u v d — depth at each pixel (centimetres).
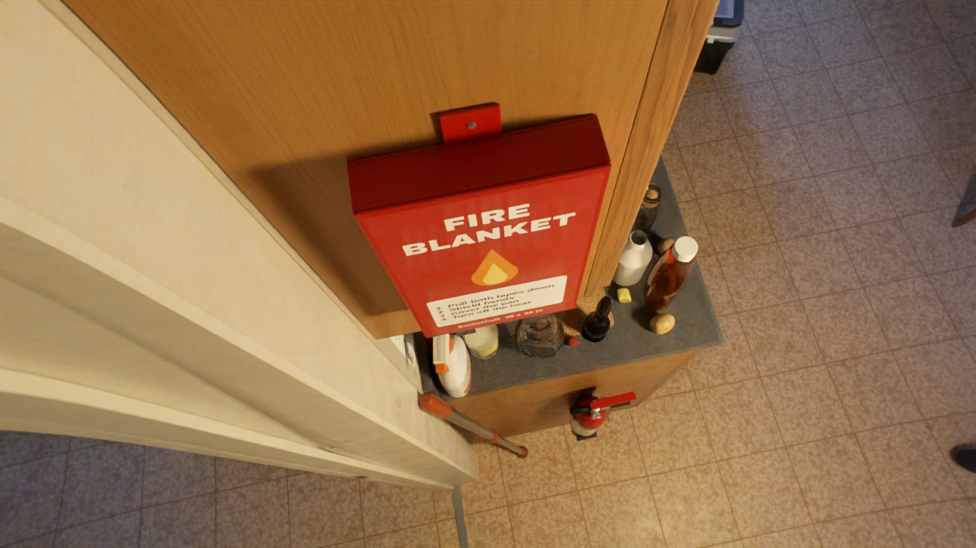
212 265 29.7
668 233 128.9
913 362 209.1
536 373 118.7
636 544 190.9
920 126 242.8
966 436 200.2
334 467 80.0
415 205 37.2
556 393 140.3
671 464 199.2
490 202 38.7
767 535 190.8
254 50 28.9
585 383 135.4
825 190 234.0
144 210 24.5
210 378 36.5
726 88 252.5
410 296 51.4
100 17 26.0
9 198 18.4
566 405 161.9
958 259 222.2
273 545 194.0
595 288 73.0
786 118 246.3
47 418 33.6
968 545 189.3
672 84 39.1
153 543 195.5
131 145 24.2
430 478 146.9
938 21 260.3
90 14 25.9
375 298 61.5
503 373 118.9
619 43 33.5
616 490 196.8
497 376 118.7
